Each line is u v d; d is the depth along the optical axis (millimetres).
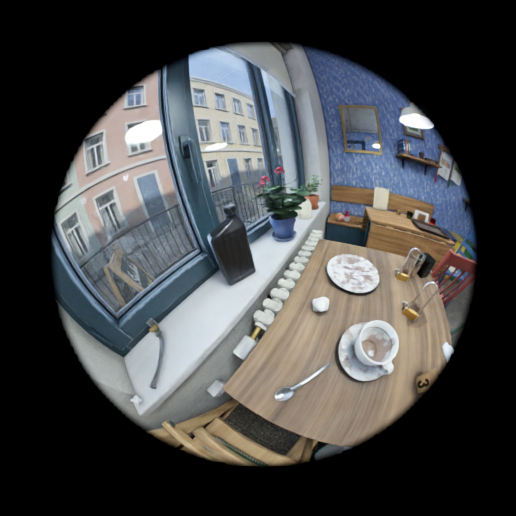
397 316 224
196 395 268
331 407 118
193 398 255
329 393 145
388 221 702
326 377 176
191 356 223
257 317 413
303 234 652
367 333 204
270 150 606
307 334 272
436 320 138
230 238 340
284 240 579
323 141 1032
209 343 254
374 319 248
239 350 327
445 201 538
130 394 85
